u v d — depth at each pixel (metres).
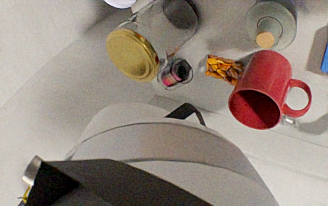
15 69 0.770
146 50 0.281
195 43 0.417
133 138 0.056
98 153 0.052
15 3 0.682
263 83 0.292
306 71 0.326
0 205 0.448
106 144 0.056
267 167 0.434
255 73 0.309
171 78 0.450
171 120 0.068
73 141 0.571
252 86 0.292
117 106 0.106
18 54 0.764
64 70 0.822
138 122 0.066
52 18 0.850
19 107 0.719
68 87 0.741
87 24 1.021
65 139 0.580
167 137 0.056
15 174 0.517
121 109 0.101
